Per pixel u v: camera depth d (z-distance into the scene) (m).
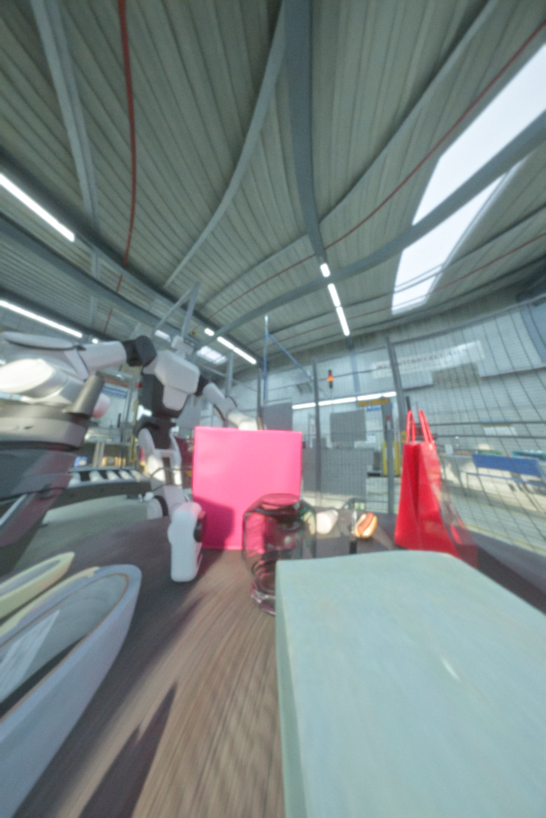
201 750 0.131
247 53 2.104
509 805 0.080
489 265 3.916
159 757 0.132
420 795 0.074
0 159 2.844
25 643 0.173
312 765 0.072
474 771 0.081
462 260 3.628
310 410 7.445
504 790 0.081
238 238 3.290
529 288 4.190
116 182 2.807
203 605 0.202
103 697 0.155
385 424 1.728
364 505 1.860
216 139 2.390
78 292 4.573
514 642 0.121
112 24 2.177
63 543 1.257
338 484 2.100
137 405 2.530
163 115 2.347
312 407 7.413
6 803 0.133
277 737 0.133
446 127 2.507
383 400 1.787
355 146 2.423
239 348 7.415
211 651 0.163
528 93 2.622
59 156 2.801
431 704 0.089
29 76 2.485
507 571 0.314
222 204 2.730
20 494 0.232
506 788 0.082
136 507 1.998
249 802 0.122
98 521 1.533
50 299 4.976
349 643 0.097
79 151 2.629
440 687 0.093
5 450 0.240
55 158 2.806
